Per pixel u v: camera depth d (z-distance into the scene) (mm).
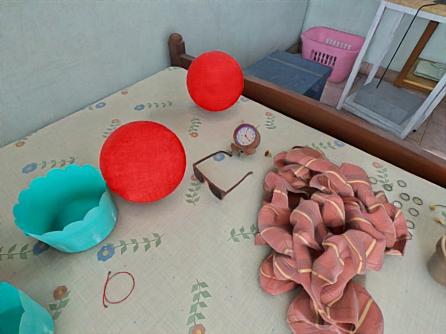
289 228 595
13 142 843
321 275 467
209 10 1352
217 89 823
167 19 1174
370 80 1780
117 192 579
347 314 433
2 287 448
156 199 613
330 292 472
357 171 649
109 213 593
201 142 850
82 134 866
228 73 819
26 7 764
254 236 622
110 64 1063
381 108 1560
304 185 663
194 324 495
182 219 650
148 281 546
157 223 640
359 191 613
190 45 1368
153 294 530
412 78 1687
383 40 2027
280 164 766
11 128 891
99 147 822
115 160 539
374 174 768
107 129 885
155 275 554
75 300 518
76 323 490
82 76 996
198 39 1393
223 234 624
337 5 2091
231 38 1617
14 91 844
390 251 559
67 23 868
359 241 511
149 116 940
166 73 1165
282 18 2001
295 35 2341
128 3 998
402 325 500
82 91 1025
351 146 861
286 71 1611
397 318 507
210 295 530
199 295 531
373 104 1588
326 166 625
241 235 623
